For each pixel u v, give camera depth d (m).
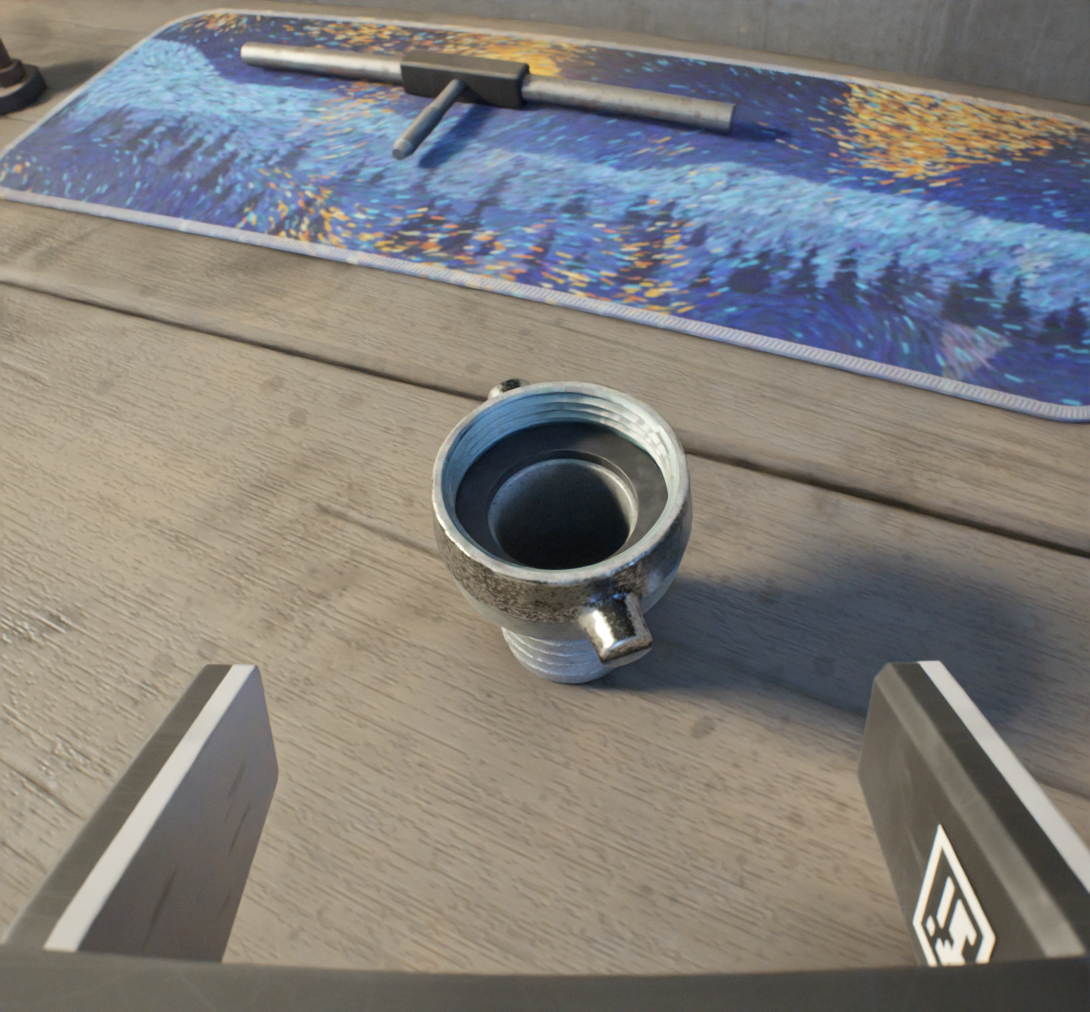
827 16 0.366
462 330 0.271
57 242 0.320
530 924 0.168
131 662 0.210
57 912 0.076
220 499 0.238
